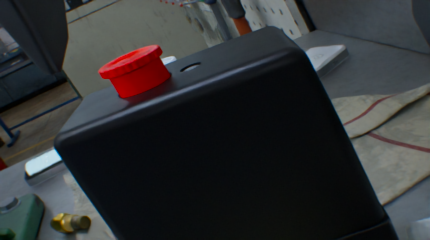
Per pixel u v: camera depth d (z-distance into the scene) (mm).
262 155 139
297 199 145
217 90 131
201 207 146
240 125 135
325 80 425
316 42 549
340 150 139
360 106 332
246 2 869
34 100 6509
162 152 138
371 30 458
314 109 134
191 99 132
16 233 342
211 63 146
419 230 176
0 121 4534
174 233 150
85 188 143
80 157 139
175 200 145
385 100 321
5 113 6568
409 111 307
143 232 149
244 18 802
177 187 143
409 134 280
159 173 141
